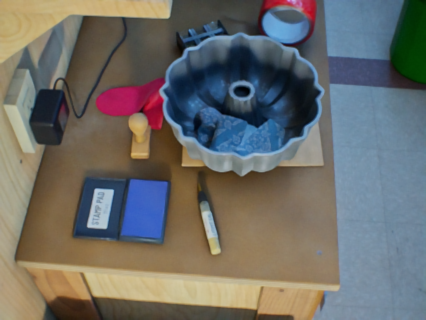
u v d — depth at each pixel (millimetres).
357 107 2240
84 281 972
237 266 881
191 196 950
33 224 921
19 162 892
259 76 1062
